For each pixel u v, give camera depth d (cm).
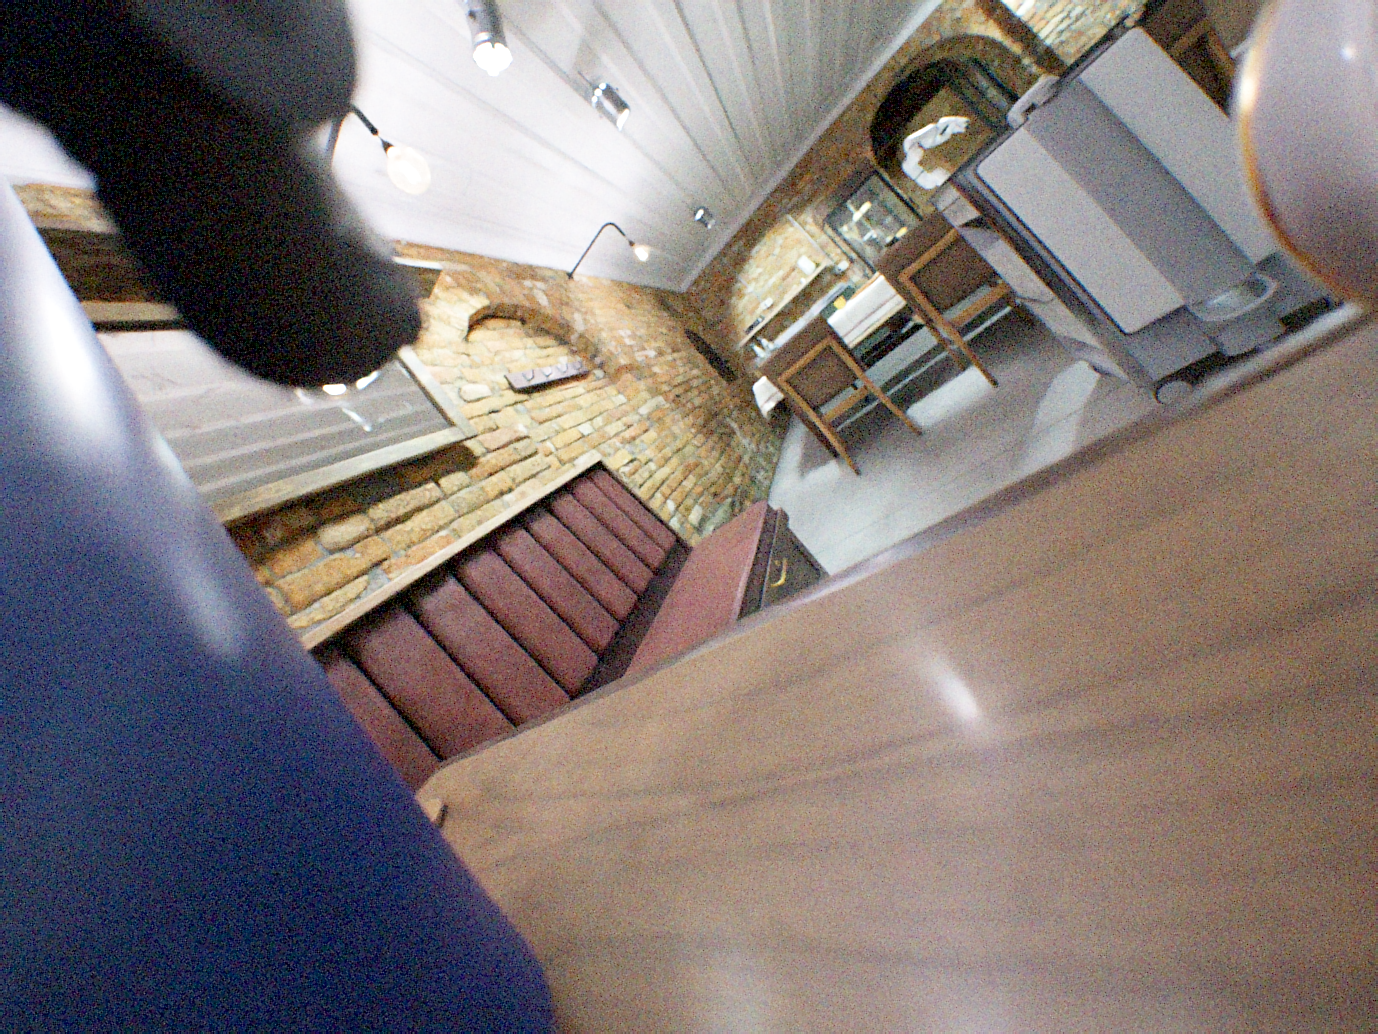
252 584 8.4
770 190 516.4
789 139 457.1
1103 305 91.8
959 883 5.0
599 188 290.1
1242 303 82.9
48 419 6.4
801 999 5.2
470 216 227.4
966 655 7.6
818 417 221.3
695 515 243.0
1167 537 6.6
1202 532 6.2
